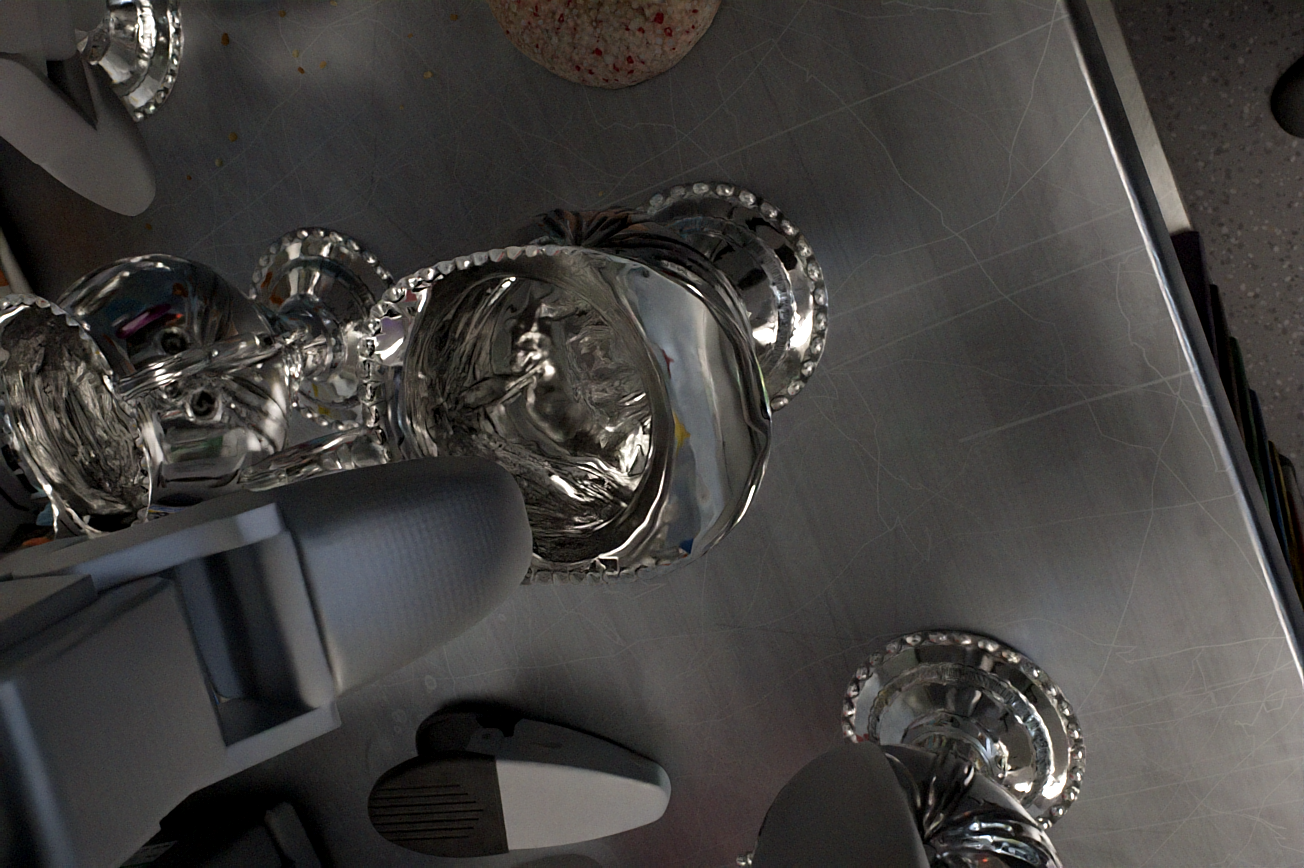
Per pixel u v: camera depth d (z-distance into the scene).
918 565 0.320
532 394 0.290
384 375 0.240
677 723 0.372
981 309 0.291
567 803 0.373
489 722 0.395
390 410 0.243
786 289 0.306
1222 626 0.290
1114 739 0.311
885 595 0.327
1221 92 1.034
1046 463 0.296
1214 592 0.288
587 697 0.384
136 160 0.243
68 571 0.113
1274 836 0.301
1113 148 0.268
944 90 0.279
